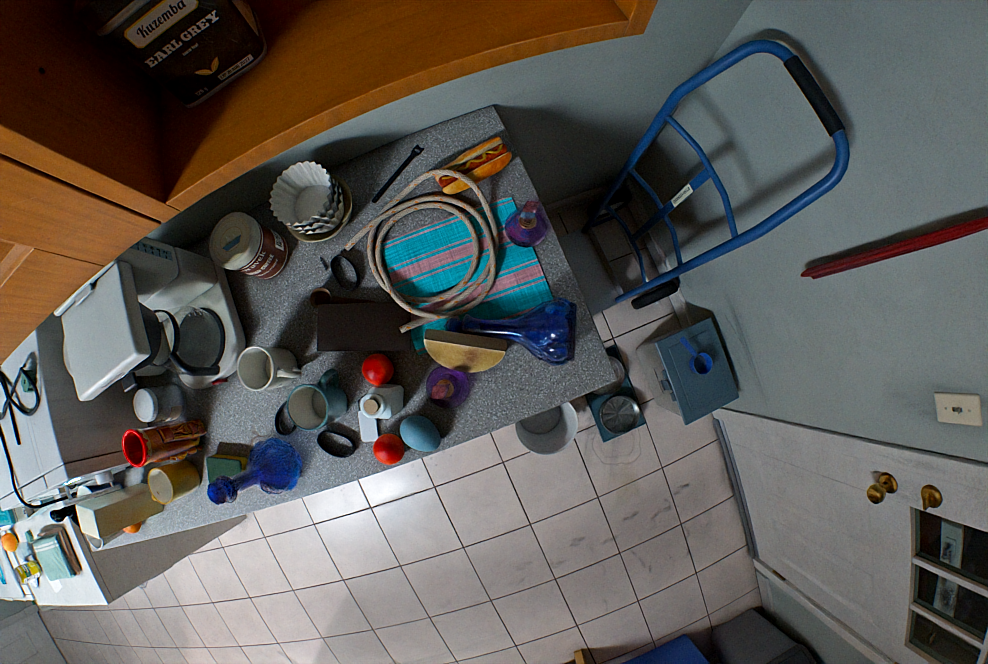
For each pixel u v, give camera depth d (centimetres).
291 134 20.8
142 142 18.2
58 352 49.5
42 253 15.5
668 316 164.1
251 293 72.7
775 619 143.3
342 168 74.5
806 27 49.5
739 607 154.2
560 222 166.7
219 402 71.2
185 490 64.5
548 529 157.9
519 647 153.4
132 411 65.9
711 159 100.9
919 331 52.9
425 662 152.5
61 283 19.2
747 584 155.2
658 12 58.4
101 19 10.2
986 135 26.8
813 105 47.4
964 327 41.8
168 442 58.9
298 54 20.7
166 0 12.2
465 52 20.6
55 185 12.4
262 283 72.9
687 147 109.3
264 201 74.4
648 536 157.5
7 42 6.2
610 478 159.4
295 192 66.5
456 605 155.1
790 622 128.7
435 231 73.4
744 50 52.5
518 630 154.2
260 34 20.2
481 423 71.2
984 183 30.4
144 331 43.7
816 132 61.6
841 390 81.0
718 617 153.9
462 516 158.2
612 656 152.8
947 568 48.1
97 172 14.0
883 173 50.1
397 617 154.4
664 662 139.6
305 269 73.1
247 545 156.1
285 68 20.6
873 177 52.7
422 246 73.2
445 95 67.3
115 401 61.8
